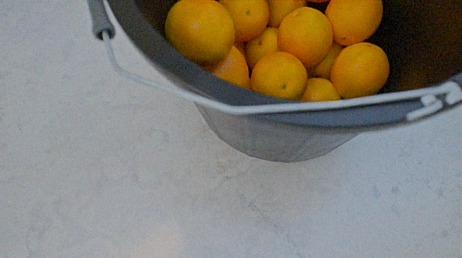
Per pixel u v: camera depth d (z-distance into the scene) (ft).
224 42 1.117
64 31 1.841
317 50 1.340
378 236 1.476
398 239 1.472
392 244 1.465
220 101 0.730
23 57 1.791
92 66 1.770
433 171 1.566
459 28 1.066
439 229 1.484
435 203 1.520
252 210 1.517
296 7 1.478
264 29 1.515
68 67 1.769
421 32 1.271
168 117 1.671
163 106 1.691
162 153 1.611
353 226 1.491
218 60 1.161
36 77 1.752
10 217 1.524
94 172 1.585
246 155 1.602
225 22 1.108
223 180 1.564
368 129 0.720
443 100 0.715
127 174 1.580
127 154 1.611
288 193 1.540
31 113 1.687
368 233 1.481
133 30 0.791
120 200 1.541
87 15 1.873
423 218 1.499
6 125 1.668
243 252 1.460
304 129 0.724
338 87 1.424
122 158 1.605
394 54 1.428
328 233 1.482
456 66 0.919
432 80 1.019
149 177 1.573
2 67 1.772
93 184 1.567
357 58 1.347
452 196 1.529
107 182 1.569
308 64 1.399
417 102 0.722
